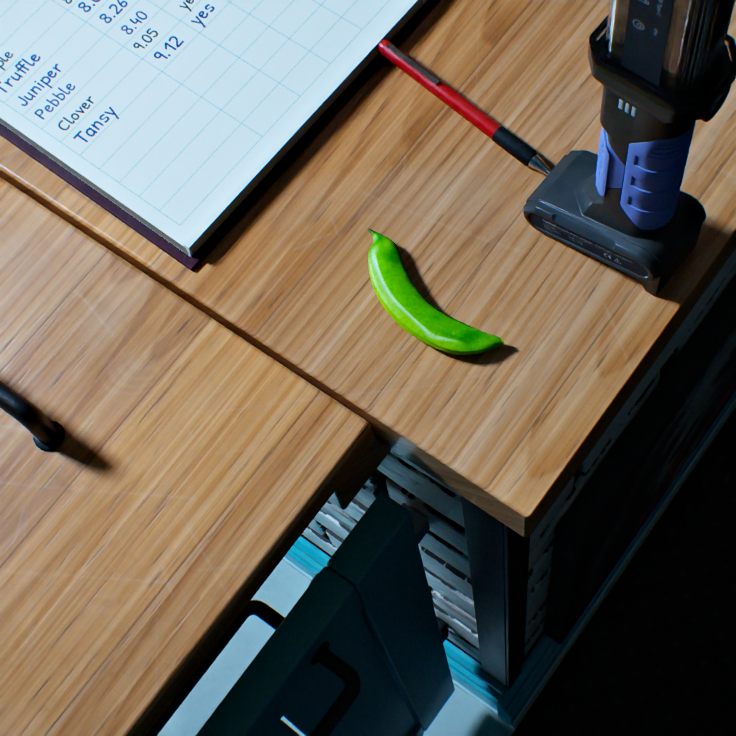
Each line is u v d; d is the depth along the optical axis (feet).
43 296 2.524
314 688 3.001
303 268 2.494
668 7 1.731
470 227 2.495
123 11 2.729
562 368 2.362
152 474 2.356
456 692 5.168
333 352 2.418
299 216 2.540
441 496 3.033
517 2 2.694
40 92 2.666
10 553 2.322
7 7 2.762
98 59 2.685
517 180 2.526
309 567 5.171
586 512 3.538
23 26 2.738
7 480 2.378
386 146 2.585
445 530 3.297
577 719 5.075
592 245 2.374
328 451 2.341
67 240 2.569
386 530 2.747
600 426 2.372
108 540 2.314
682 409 3.824
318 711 3.176
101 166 2.580
